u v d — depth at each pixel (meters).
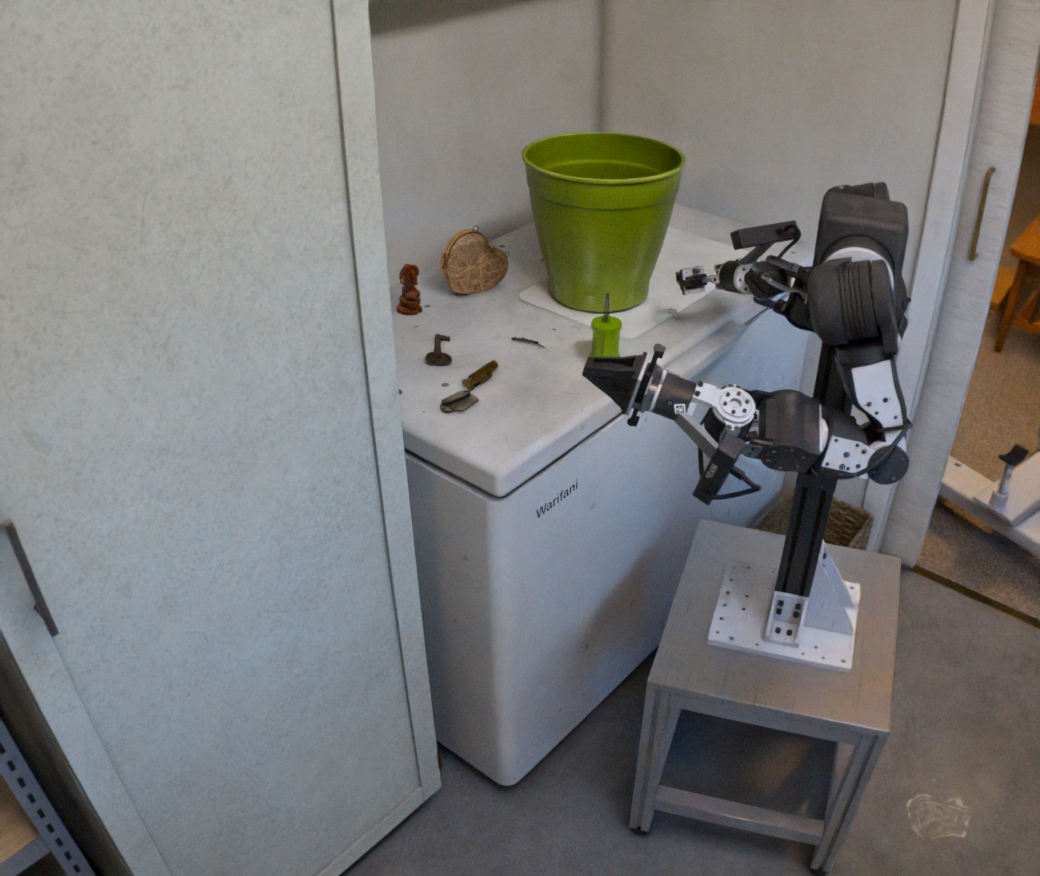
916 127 1.875
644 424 1.720
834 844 1.661
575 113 2.320
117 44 0.819
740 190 2.235
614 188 1.612
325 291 1.154
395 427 1.343
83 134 0.831
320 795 1.544
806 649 1.600
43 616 0.948
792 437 1.202
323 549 1.328
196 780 1.289
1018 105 1.743
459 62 1.954
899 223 1.197
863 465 1.221
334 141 1.074
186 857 1.329
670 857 1.785
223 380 1.083
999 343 3.397
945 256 1.966
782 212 2.188
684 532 2.058
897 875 1.717
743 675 1.569
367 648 1.495
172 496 1.084
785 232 1.556
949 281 2.029
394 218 1.991
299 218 1.079
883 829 1.810
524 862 1.783
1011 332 3.553
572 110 2.306
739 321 1.866
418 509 1.602
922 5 1.738
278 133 1.009
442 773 1.961
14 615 0.955
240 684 1.293
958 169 1.846
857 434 1.209
